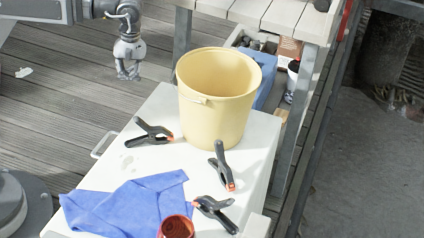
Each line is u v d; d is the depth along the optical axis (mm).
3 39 1604
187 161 1672
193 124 1658
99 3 1441
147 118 1807
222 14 1850
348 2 3272
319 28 1815
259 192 1834
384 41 4531
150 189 1556
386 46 4546
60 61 2870
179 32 1977
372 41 4608
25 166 2252
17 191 1967
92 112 2578
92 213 1455
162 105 1872
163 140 1704
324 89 2993
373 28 4565
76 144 2396
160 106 1867
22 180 2129
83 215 1448
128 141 1696
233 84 1814
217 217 1472
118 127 2519
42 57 2876
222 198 1570
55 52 2929
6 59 2820
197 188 1588
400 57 4619
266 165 1799
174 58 2051
